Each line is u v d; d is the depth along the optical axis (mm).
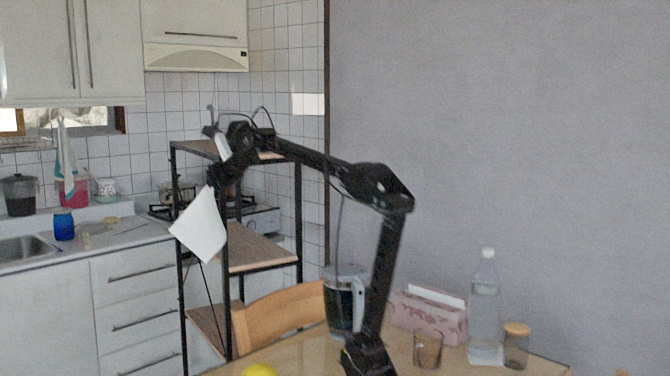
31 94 2135
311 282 1821
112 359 2249
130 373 2275
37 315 2011
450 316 1568
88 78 2281
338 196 2515
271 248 2010
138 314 2306
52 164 2533
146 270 2305
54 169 2297
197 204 1524
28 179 2344
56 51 2177
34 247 2322
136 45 2410
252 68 2846
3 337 1937
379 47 2222
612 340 1713
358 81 2329
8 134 2394
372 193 1042
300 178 1875
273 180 2849
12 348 1964
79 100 2270
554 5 1699
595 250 1713
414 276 2256
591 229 1713
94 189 2690
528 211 1857
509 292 1951
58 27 2170
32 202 2377
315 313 1828
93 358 2190
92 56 2281
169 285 2398
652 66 1528
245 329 1590
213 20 2668
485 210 1975
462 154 2012
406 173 2212
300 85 2597
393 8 2144
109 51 2328
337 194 2518
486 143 1935
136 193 2851
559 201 1774
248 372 1322
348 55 2350
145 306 2325
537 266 1861
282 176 2791
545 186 1801
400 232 1068
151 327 2359
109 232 2379
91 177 2671
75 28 2222
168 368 2449
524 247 1885
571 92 1699
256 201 2984
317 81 2510
